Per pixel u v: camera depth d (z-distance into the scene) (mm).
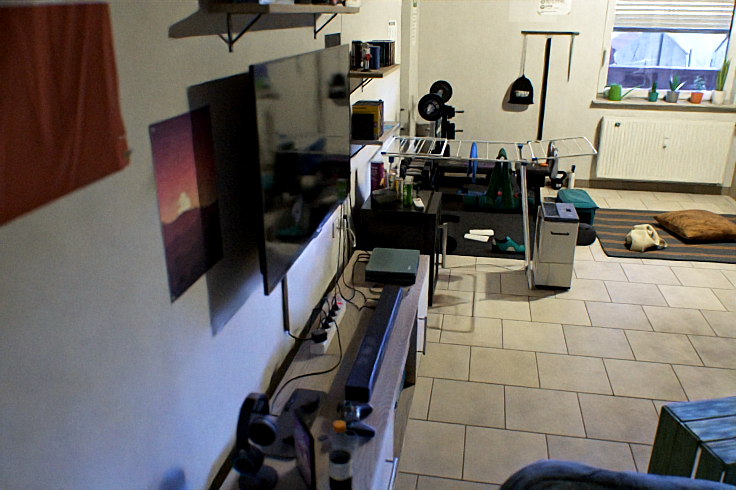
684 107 5788
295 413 1621
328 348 2300
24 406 953
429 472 2377
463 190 5991
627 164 5951
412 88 5783
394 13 4401
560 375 3013
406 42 5102
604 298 3824
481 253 4522
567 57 5828
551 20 5739
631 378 2985
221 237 1667
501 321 3544
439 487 2301
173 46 1339
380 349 2178
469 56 5993
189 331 1512
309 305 2623
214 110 1569
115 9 1119
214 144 1583
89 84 1041
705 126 5693
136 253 1250
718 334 3389
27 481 968
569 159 6165
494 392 2880
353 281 2872
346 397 1977
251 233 1889
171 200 1376
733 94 5708
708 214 4855
